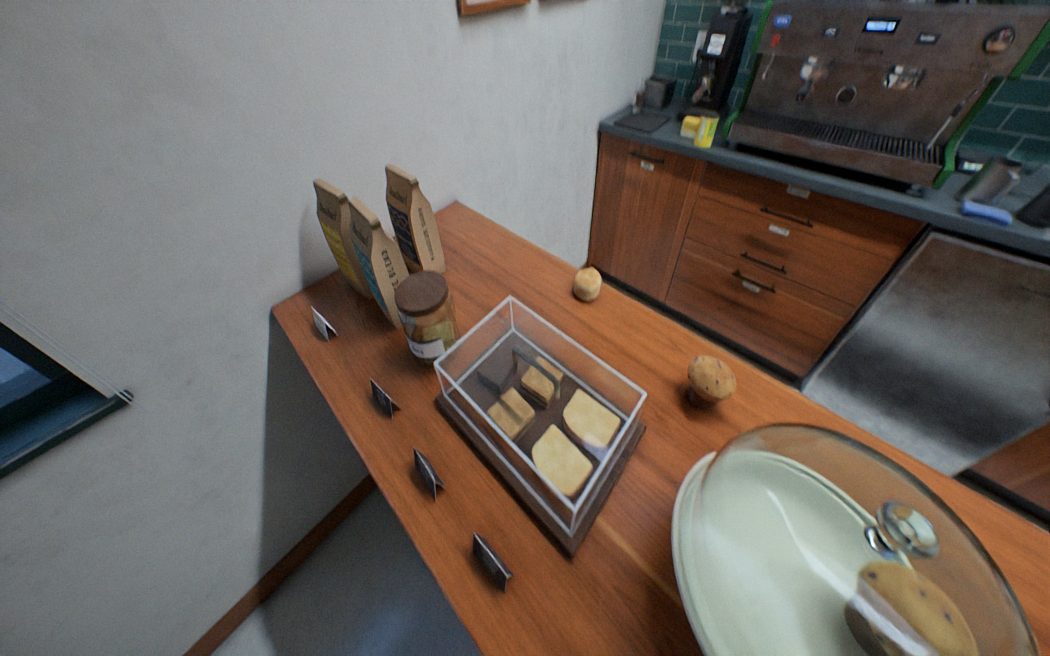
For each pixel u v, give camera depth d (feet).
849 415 4.968
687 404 2.072
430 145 3.446
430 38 3.032
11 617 2.344
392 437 2.016
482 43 3.456
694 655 1.342
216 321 2.604
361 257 2.336
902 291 3.910
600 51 5.030
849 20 3.494
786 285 4.885
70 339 2.059
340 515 4.509
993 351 3.613
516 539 1.636
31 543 2.277
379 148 3.058
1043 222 3.140
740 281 5.333
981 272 3.414
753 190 4.626
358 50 2.640
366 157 3.000
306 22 2.338
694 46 5.867
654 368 2.259
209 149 2.209
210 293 2.508
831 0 3.599
